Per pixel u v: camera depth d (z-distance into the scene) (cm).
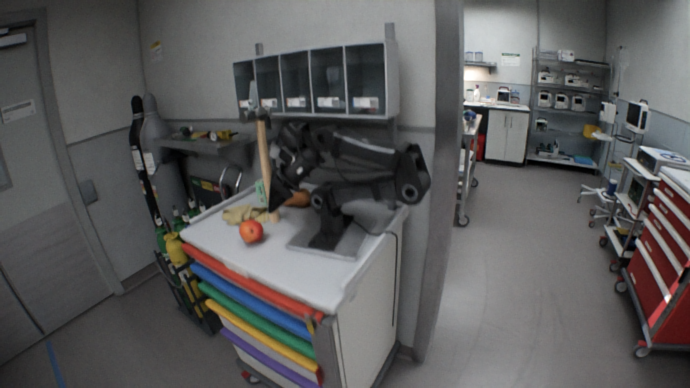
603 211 223.9
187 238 82.6
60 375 90.0
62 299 128.1
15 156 99.4
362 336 79.7
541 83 373.8
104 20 133.3
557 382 98.2
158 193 158.5
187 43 133.8
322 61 83.3
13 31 81.7
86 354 111.2
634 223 140.2
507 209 273.6
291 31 99.9
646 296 102.6
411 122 90.3
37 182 114.8
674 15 123.6
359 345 78.7
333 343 59.3
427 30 77.1
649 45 177.3
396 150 59.3
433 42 77.6
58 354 102.9
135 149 159.9
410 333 124.8
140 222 185.1
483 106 375.7
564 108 341.1
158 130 149.2
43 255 118.1
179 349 132.4
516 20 358.4
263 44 108.5
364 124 98.7
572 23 314.6
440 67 78.4
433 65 80.3
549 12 327.1
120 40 148.4
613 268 159.3
